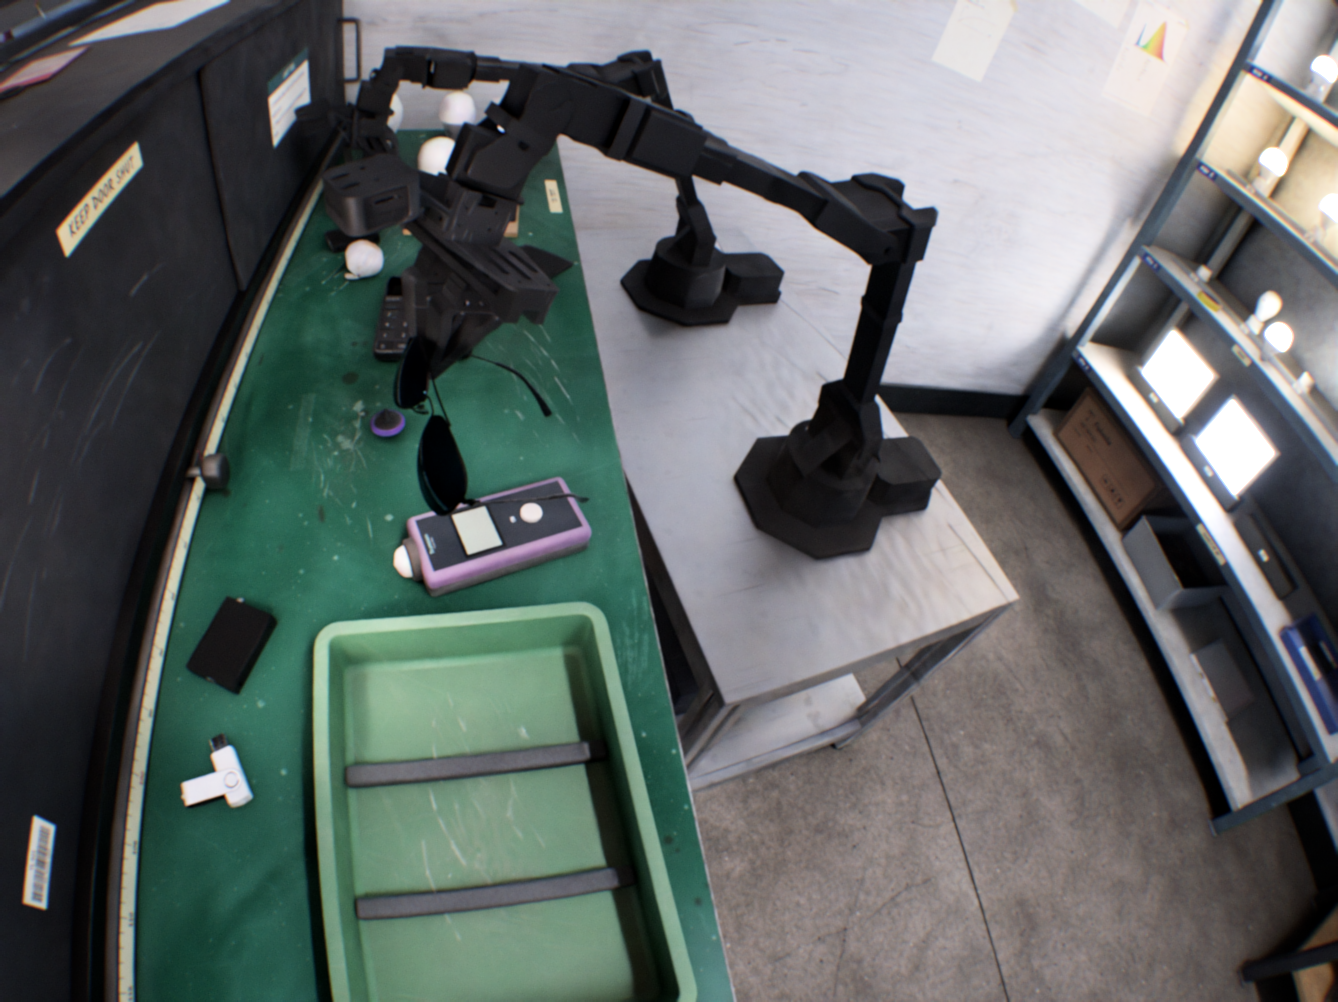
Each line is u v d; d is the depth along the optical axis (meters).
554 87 0.333
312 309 0.695
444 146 0.779
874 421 0.723
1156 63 1.107
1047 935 1.050
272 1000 0.294
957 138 1.290
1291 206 1.238
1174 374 1.575
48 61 0.388
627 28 1.028
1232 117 1.217
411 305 0.426
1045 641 1.549
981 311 1.744
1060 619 1.607
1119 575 1.768
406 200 0.326
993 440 2.053
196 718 0.395
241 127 0.527
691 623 0.721
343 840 0.350
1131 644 1.596
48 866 0.236
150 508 0.427
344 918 0.307
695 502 0.833
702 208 0.977
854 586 0.793
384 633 0.419
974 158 1.336
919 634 0.764
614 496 0.598
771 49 1.095
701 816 1.148
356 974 0.298
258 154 0.590
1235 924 1.060
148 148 0.366
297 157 0.738
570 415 0.654
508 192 0.379
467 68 0.684
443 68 0.674
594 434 0.643
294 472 0.548
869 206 0.510
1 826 0.206
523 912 0.365
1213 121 1.141
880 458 0.871
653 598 1.140
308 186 0.797
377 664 0.449
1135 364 1.827
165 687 0.402
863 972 0.987
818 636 0.738
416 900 0.346
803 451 0.789
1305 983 0.791
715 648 0.706
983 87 1.184
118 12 0.552
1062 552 1.777
